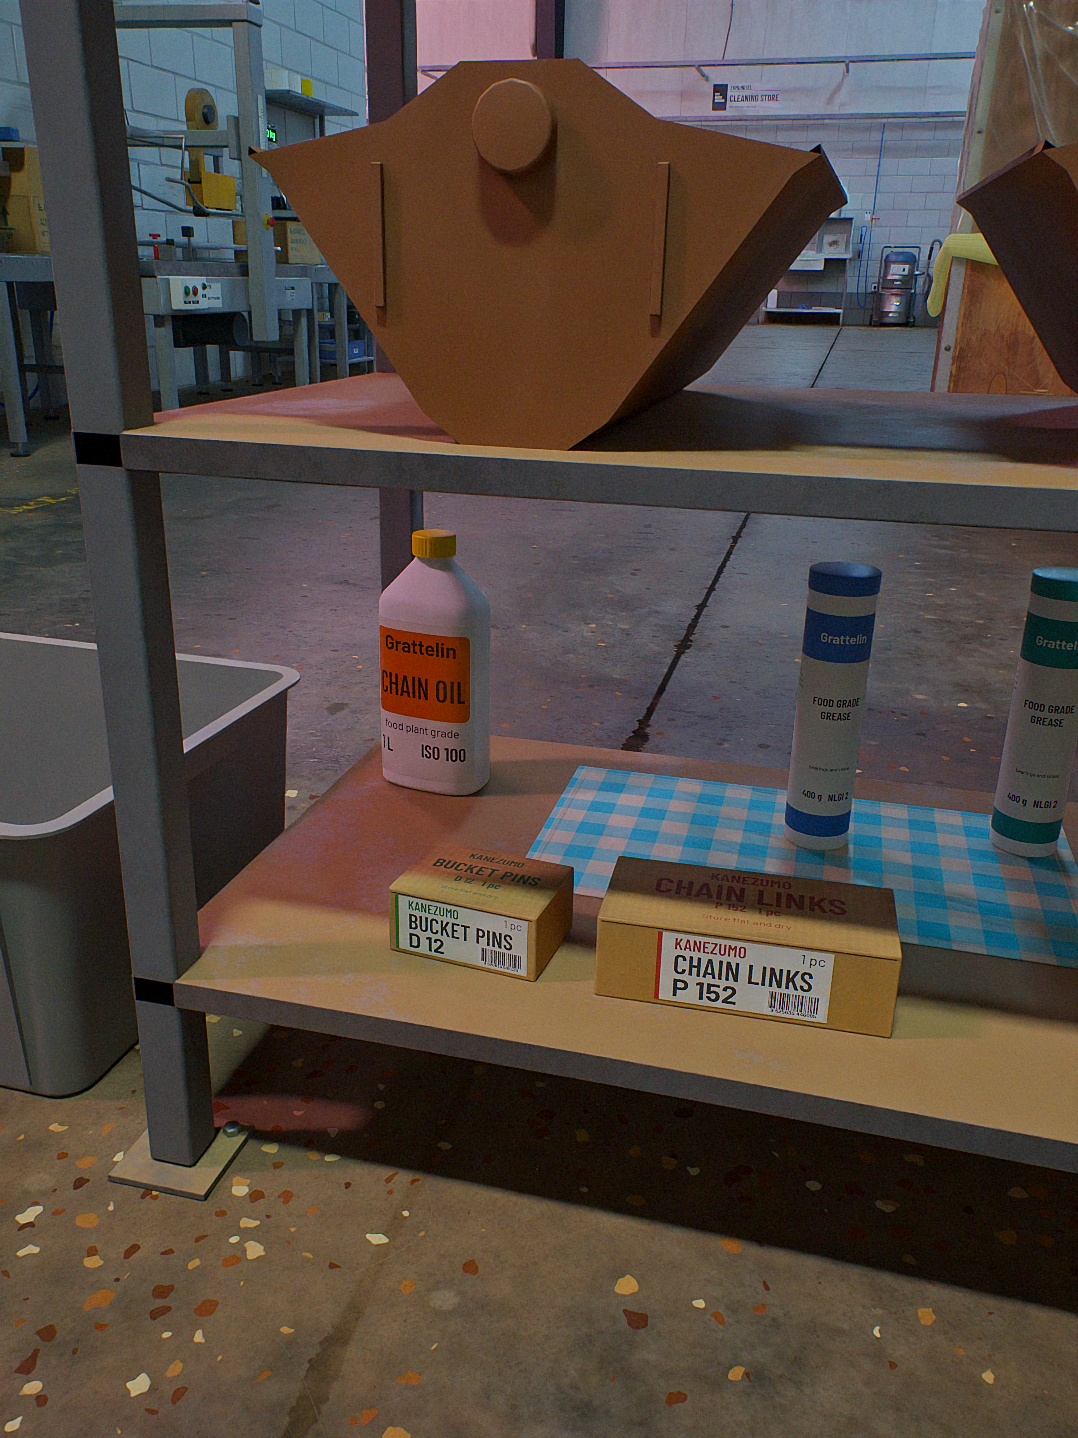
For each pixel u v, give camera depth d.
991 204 0.794
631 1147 0.891
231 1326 0.737
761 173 0.576
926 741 1.690
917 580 2.599
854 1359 0.725
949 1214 0.837
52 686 1.250
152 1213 0.822
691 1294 0.766
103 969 0.929
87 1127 0.902
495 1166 0.869
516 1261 0.788
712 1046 0.744
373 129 0.618
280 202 6.841
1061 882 0.958
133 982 0.810
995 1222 0.832
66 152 0.631
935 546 2.935
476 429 0.655
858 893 0.809
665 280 0.603
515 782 1.123
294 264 5.826
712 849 0.998
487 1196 0.841
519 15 16.733
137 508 0.696
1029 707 0.963
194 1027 0.831
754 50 16.152
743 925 0.766
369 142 0.621
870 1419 0.688
